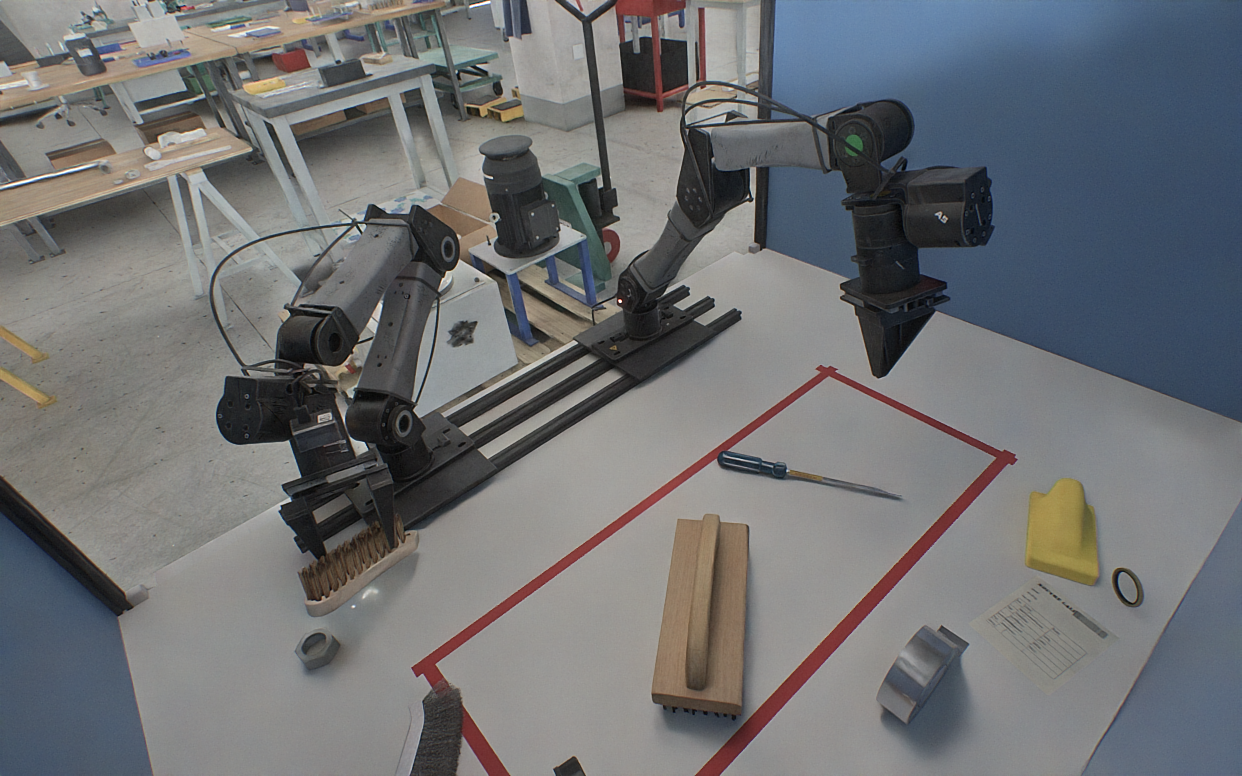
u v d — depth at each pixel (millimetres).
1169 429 905
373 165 4605
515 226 2249
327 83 2817
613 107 4901
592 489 933
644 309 1126
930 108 1020
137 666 787
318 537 716
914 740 631
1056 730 625
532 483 955
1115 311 957
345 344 765
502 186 2153
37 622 646
